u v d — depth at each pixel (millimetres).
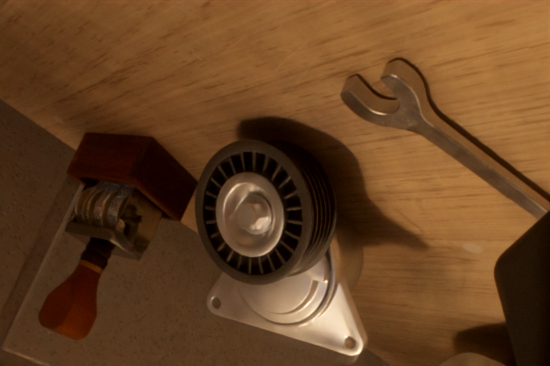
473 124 198
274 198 238
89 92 282
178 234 446
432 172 235
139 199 313
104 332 419
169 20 207
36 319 386
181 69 233
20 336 381
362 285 401
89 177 320
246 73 219
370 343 553
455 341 443
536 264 89
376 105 200
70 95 293
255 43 201
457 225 269
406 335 479
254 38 198
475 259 296
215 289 310
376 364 629
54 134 352
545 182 213
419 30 168
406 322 444
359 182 266
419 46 174
